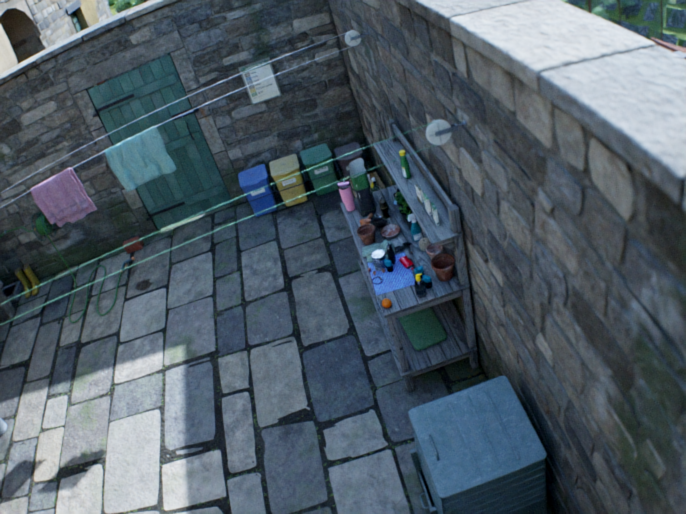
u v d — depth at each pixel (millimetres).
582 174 1427
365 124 5745
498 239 2462
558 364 2129
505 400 2630
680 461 1216
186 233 6173
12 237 5901
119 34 4878
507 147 1918
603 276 1479
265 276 5195
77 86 5067
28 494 3747
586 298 1665
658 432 1325
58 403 4522
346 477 3381
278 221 5863
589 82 1278
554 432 2430
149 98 5360
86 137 5440
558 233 1713
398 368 3676
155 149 3840
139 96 5299
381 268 3533
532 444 2397
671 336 1158
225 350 4562
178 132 5668
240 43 5247
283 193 5913
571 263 1682
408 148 3578
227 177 6120
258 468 3586
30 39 9769
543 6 1829
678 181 923
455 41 2049
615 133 1105
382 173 5763
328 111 5906
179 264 5726
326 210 5790
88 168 5658
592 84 1267
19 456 4098
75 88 5073
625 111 1133
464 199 2800
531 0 1931
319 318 4583
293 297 4868
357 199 3978
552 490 2695
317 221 5678
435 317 3906
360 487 3300
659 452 1359
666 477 1334
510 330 2700
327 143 6135
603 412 1738
